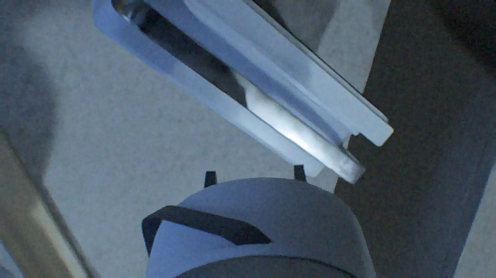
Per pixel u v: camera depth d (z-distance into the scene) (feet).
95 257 1.179
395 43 2.255
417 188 2.009
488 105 1.761
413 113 2.089
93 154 1.109
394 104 2.203
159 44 0.667
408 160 2.076
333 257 0.411
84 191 1.125
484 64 1.801
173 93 1.139
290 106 0.882
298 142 0.792
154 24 0.655
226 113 0.850
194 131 1.185
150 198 1.190
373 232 2.207
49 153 1.072
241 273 0.377
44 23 0.998
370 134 0.864
